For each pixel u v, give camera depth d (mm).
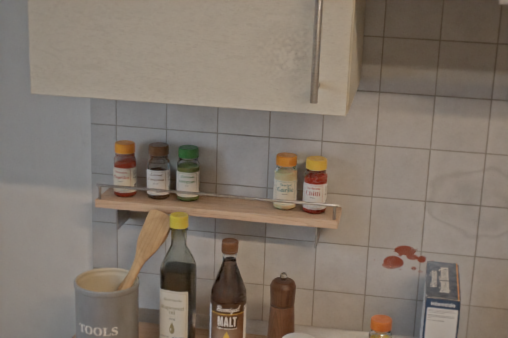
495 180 1675
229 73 1374
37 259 1885
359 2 1444
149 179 1729
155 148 1709
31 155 1825
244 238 1787
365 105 1678
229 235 1790
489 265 1719
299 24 1337
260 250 1788
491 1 1593
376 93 1668
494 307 1740
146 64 1391
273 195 1712
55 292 1898
